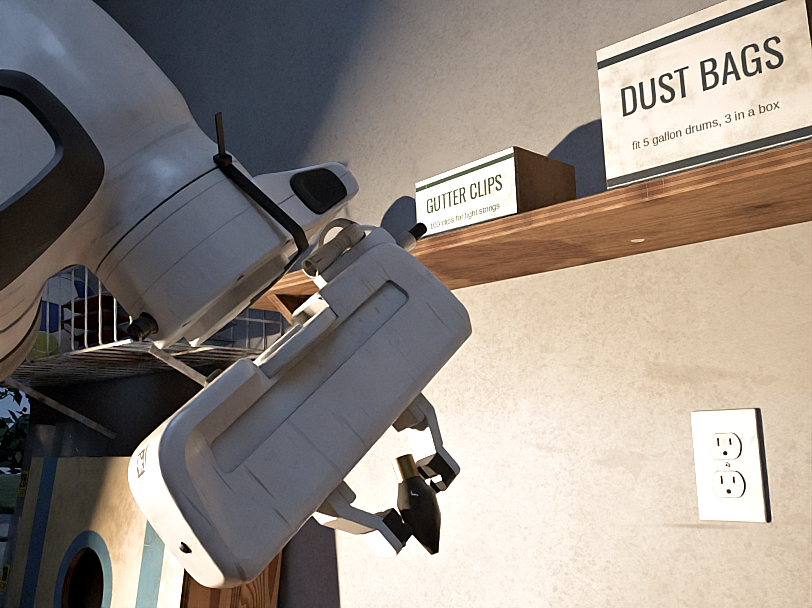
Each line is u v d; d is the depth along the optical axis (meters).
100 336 1.221
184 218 0.345
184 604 1.135
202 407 0.332
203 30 1.651
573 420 0.958
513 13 1.086
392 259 0.430
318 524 1.251
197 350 1.282
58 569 1.407
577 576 0.932
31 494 1.557
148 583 1.198
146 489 0.334
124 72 0.352
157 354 1.180
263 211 0.368
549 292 1.000
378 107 1.255
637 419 0.901
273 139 1.439
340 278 0.408
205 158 0.360
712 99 0.707
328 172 0.410
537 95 1.044
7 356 0.393
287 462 0.353
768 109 0.672
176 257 0.345
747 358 0.824
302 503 0.349
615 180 0.766
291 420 0.362
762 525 0.796
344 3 1.340
